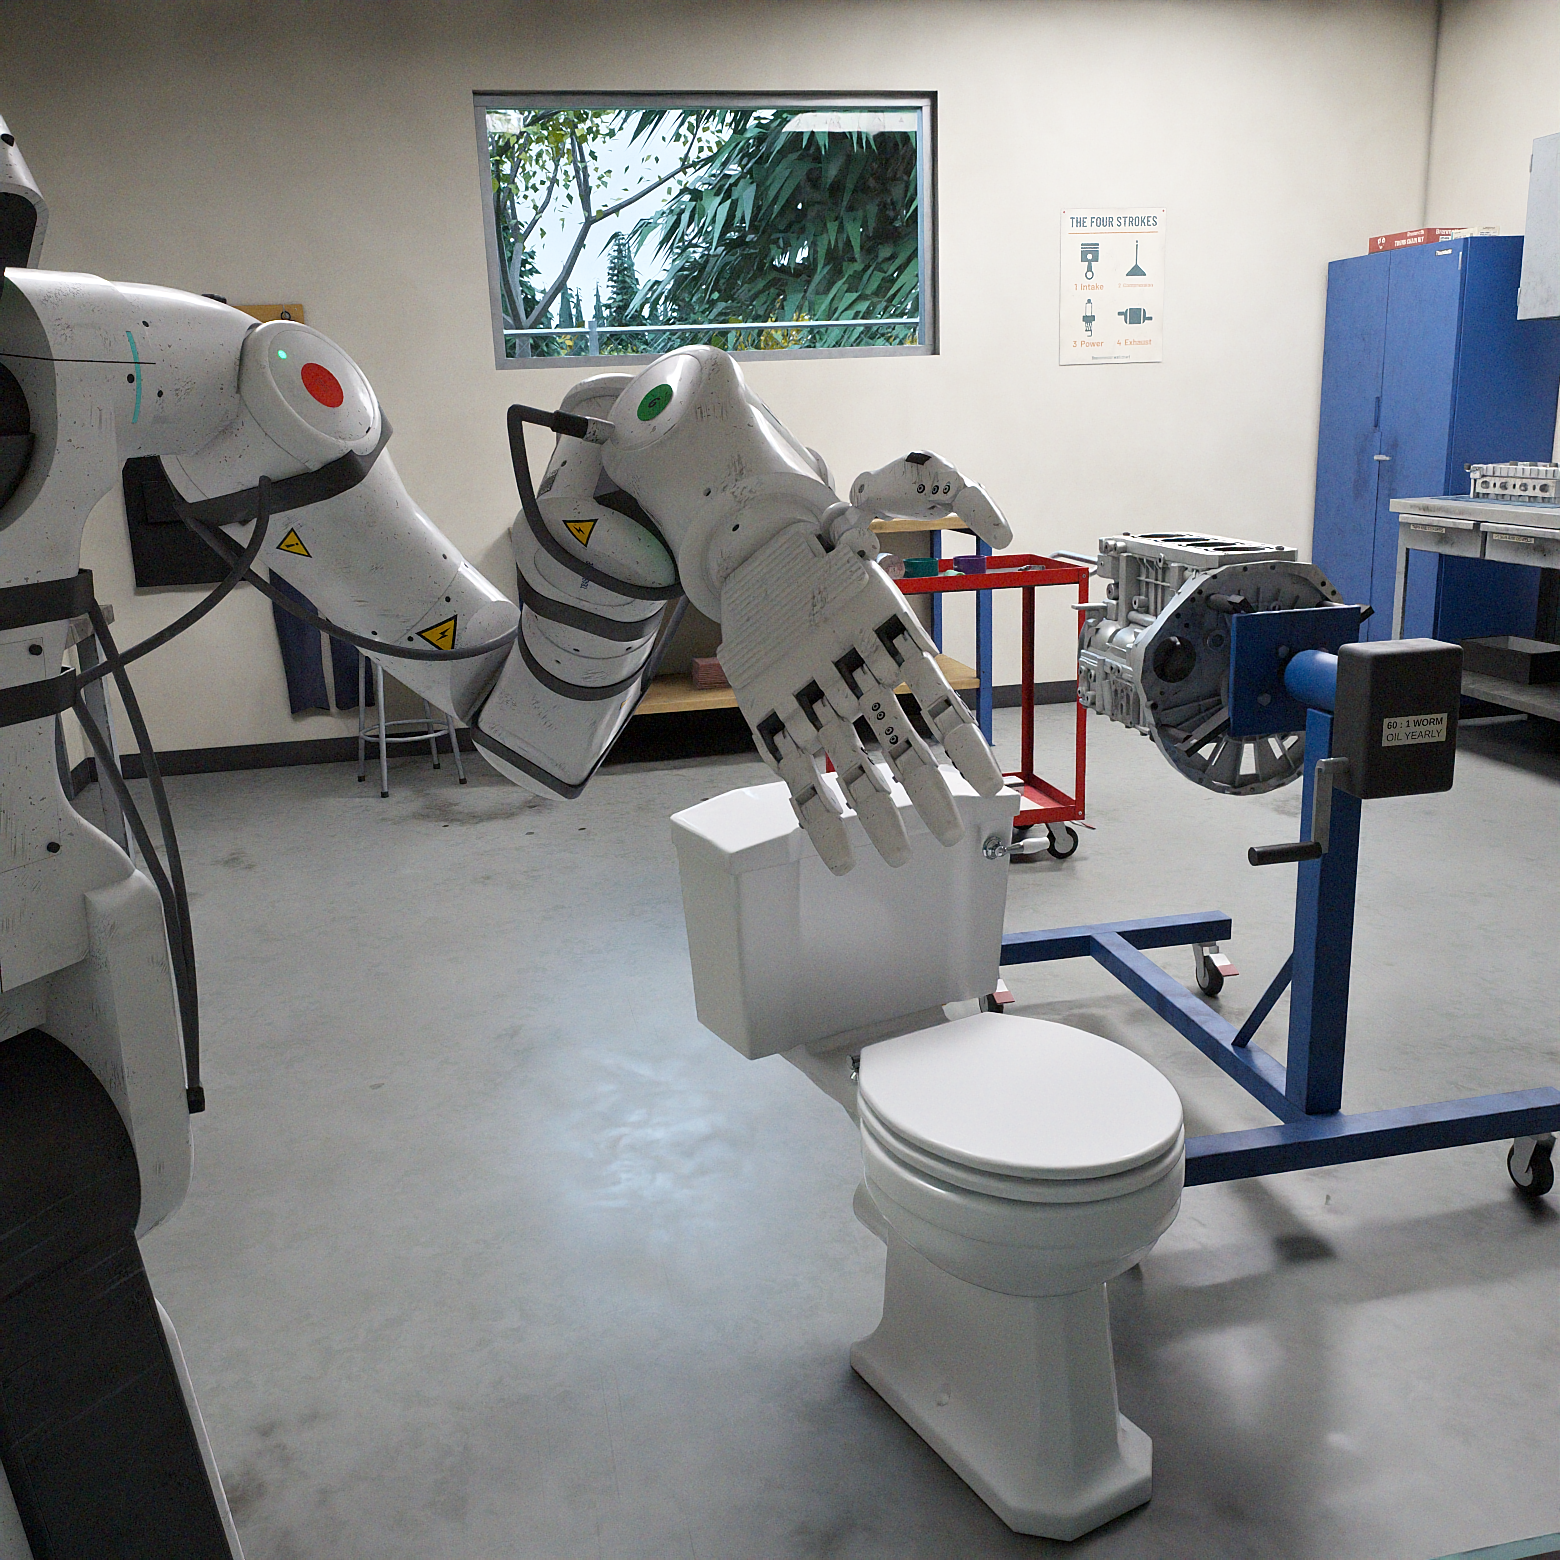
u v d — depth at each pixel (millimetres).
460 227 5443
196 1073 868
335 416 859
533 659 851
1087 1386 1745
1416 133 6100
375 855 4559
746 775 5365
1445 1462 1828
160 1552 842
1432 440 5564
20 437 718
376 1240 2417
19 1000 816
